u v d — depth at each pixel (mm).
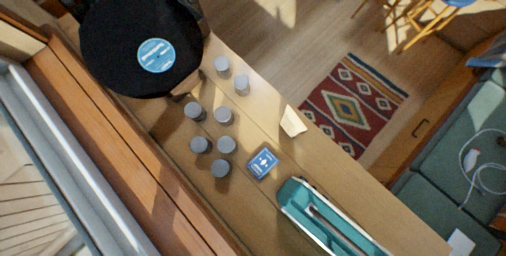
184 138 549
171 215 358
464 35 1396
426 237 467
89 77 439
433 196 793
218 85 589
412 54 1481
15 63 436
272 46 1539
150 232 352
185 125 559
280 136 542
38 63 453
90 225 318
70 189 340
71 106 422
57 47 463
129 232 327
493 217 766
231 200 502
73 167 370
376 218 481
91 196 355
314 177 510
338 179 507
